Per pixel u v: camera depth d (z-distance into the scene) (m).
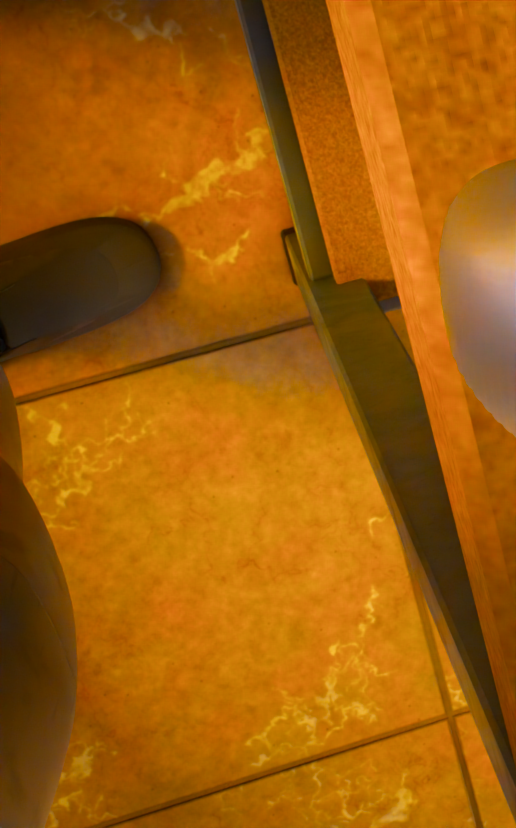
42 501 1.110
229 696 1.181
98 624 1.143
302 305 1.115
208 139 1.070
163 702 1.170
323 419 1.141
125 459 1.115
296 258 1.022
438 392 0.221
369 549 1.175
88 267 1.044
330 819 1.227
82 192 1.061
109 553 1.131
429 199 0.209
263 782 1.206
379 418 0.716
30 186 1.052
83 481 1.112
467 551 0.244
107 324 1.073
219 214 1.085
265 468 1.141
